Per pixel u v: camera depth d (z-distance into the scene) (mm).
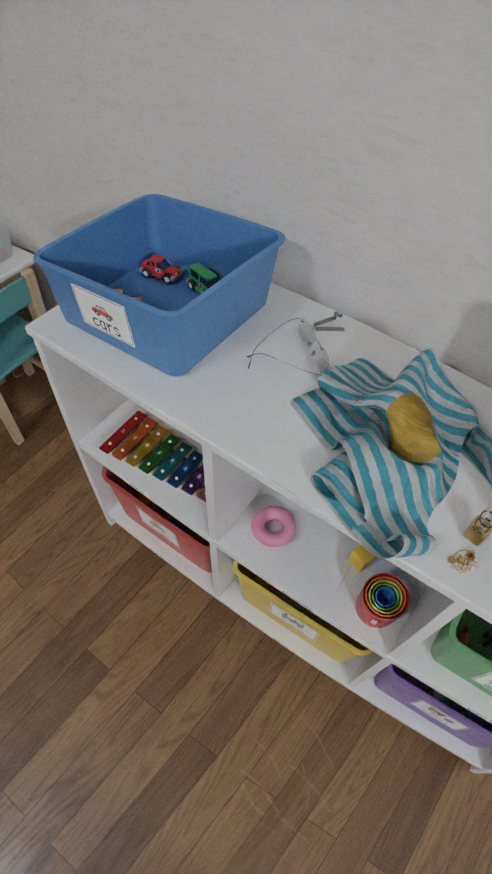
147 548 1260
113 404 1031
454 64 440
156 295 790
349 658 952
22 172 1079
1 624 1098
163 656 1085
